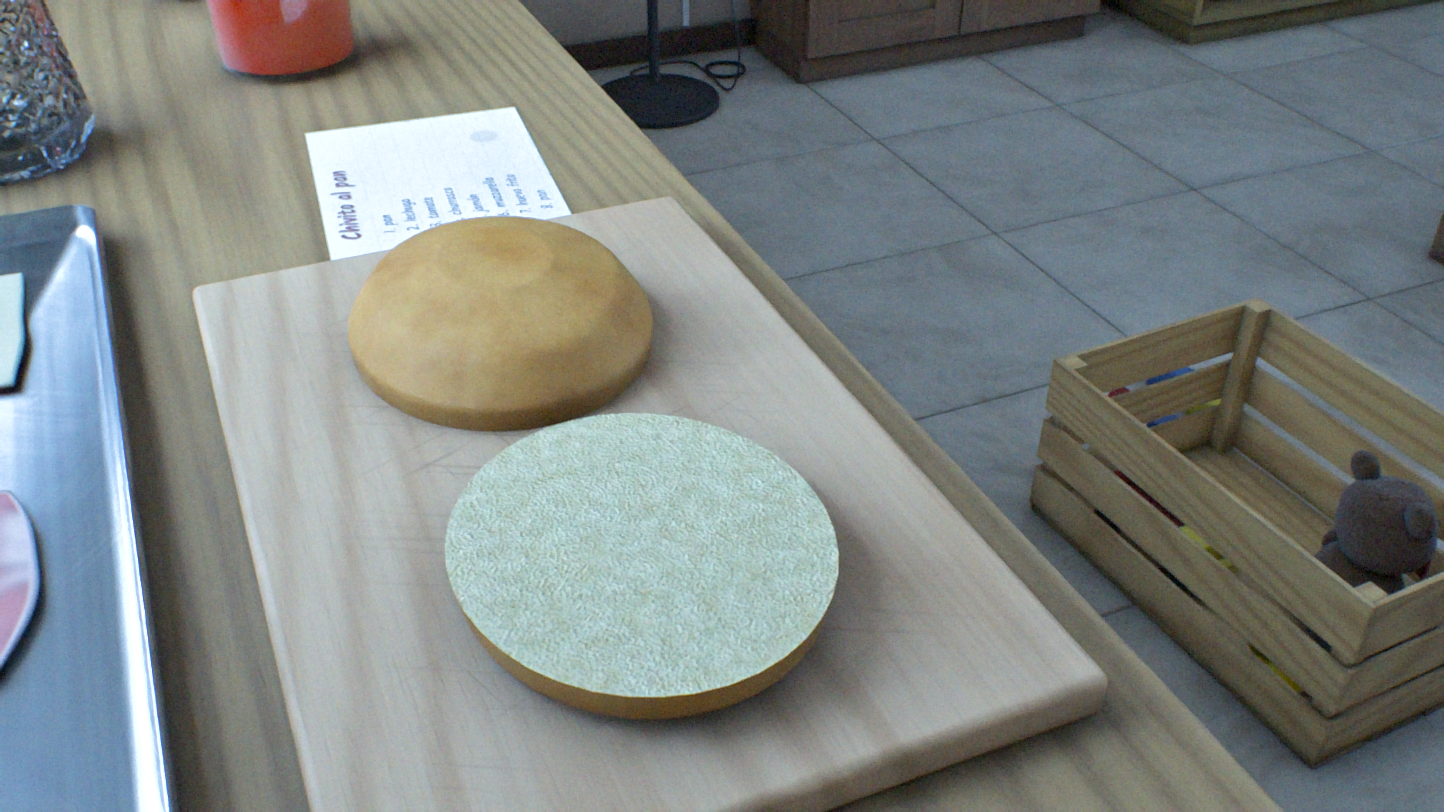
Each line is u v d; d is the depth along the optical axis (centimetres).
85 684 40.5
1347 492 151.4
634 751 36.6
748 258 62.3
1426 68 312.9
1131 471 160.9
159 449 50.4
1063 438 171.5
